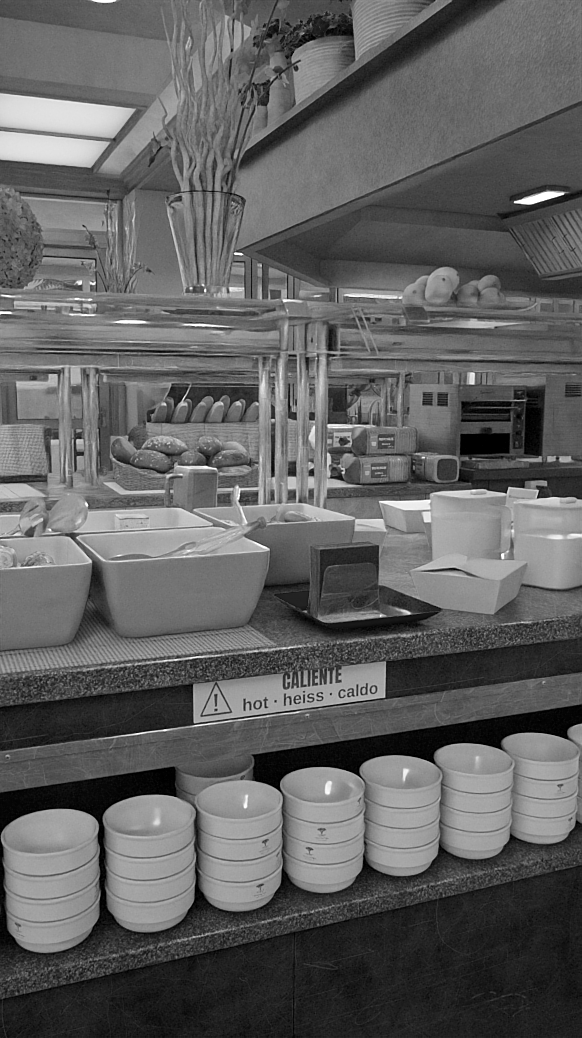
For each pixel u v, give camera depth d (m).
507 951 1.528
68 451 3.523
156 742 1.240
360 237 5.542
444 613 1.453
